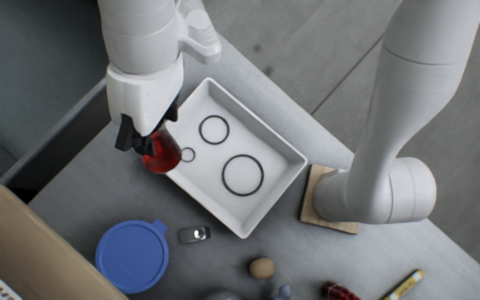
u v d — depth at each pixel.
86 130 1.413
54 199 0.942
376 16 1.999
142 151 0.626
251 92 1.003
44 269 0.466
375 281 0.970
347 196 0.701
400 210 0.650
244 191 0.969
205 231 0.955
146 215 0.951
